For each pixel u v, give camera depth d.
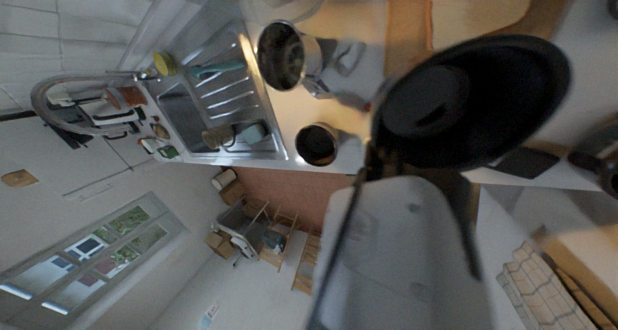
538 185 0.251
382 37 0.246
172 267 1.979
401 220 0.073
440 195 0.072
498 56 0.093
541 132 0.218
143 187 1.740
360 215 0.100
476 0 0.169
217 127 0.523
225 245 2.115
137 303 1.668
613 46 0.158
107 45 0.474
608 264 0.283
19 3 0.270
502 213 0.545
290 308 1.618
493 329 0.053
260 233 2.656
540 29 0.165
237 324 1.596
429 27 0.198
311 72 0.255
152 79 0.586
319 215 2.149
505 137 0.111
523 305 0.397
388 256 0.069
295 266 2.006
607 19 0.152
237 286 1.947
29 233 1.126
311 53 0.233
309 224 2.412
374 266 0.072
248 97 0.454
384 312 0.059
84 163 1.003
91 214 1.401
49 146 0.887
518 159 0.231
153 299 1.794
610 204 0.281
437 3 0.183
